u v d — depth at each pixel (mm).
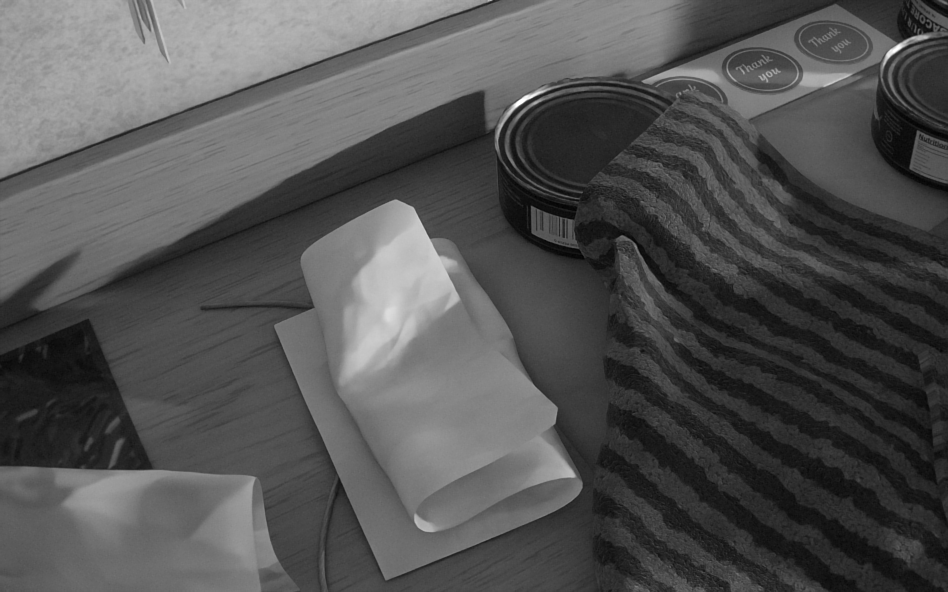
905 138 452
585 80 477
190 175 436
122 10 394
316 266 407
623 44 510
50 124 408
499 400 371
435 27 462
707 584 328
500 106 497
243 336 427
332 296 401
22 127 403
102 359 422
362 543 359
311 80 440
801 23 553
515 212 447
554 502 363
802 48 536
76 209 419
